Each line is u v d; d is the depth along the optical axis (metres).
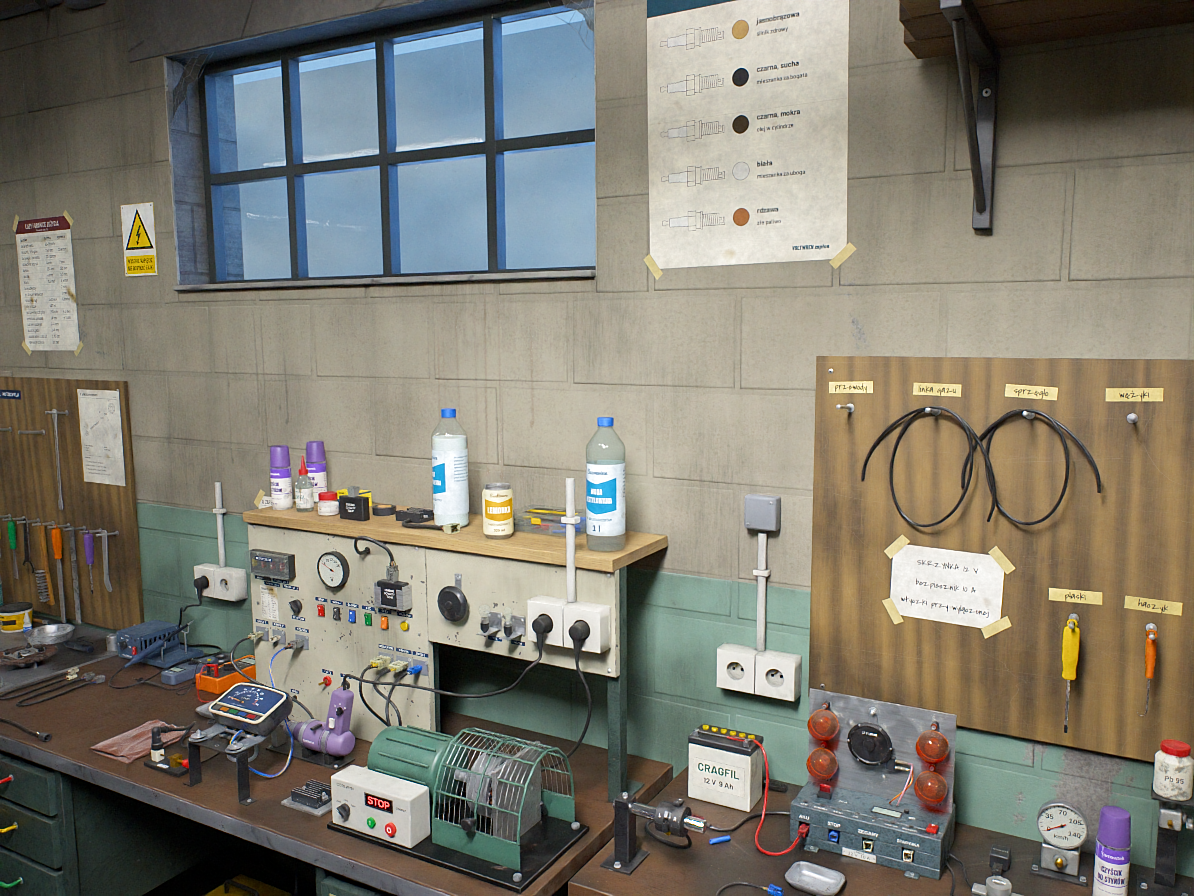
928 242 1.764
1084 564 1.685
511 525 2.070
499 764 1.814
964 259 1.738
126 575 3.040
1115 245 1.619
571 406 2.182
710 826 1.826
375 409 2.470
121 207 2.862
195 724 2.384
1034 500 1.712
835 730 1.828
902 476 1.821
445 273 2.447
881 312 1.821
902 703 1.873
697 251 1.985
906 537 1.831
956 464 1.770
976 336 1.743
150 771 2.133
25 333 3.177
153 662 2.782
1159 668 1.647
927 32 1.548
